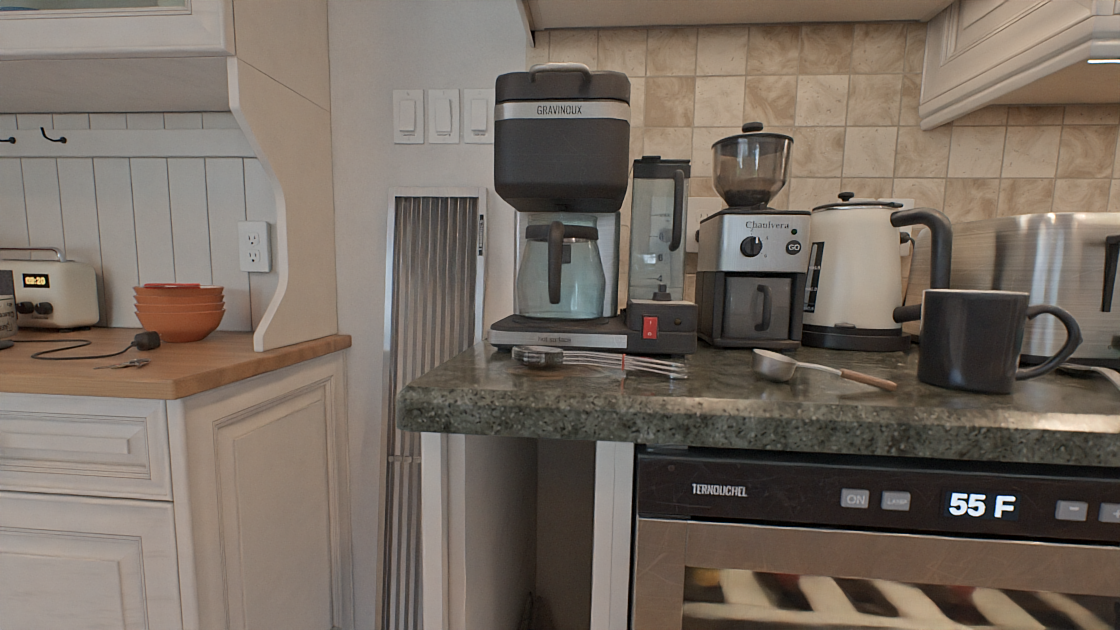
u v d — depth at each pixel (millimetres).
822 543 433
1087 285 559
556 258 567
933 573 427
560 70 546
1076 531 415
